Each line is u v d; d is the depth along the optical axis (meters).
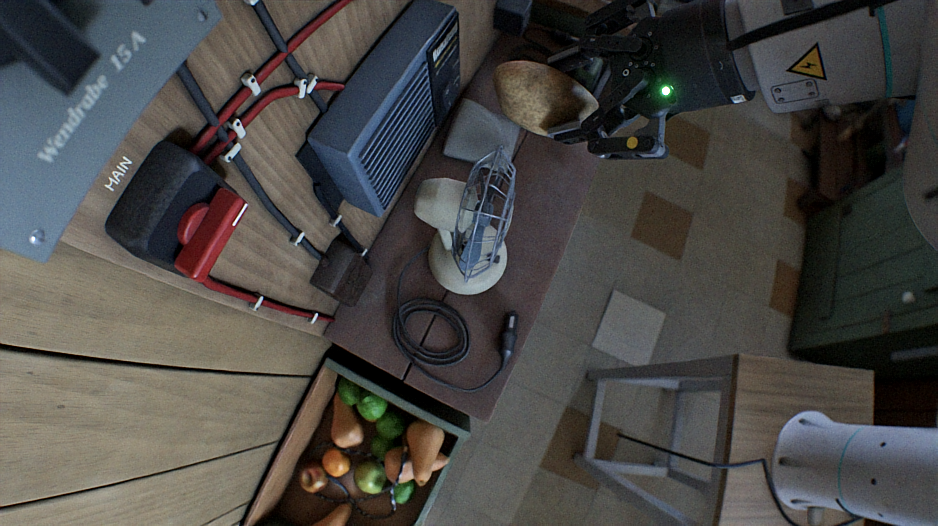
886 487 0.295
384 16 0.386
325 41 0.321
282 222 0.375
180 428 0.361
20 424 0.175
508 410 1.314
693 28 0.210
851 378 0.520
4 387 0.161
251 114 0.272
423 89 0.428
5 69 0.074
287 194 0.375
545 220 0.667
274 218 0.370
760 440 0.498
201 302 0.337
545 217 0.668
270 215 0.362
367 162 0.387
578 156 0.705
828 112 1.488
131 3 0.104
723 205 1.553
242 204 0.232
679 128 1.671
